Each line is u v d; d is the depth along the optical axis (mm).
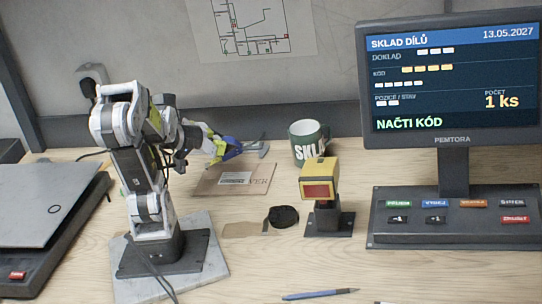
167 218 1267
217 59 1615
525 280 1136
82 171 1570
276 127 1653
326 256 1278
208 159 1658
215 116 1673
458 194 1324
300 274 1249
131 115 1132
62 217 1422
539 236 1186
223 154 1431
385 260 1239
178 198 1536
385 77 1216
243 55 1594
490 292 1128
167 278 1285
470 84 1183
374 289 1182
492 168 1418
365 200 1404
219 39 1583
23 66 1755
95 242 1449
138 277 1300
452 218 1260
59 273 1381
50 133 1823
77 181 1535
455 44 1163
